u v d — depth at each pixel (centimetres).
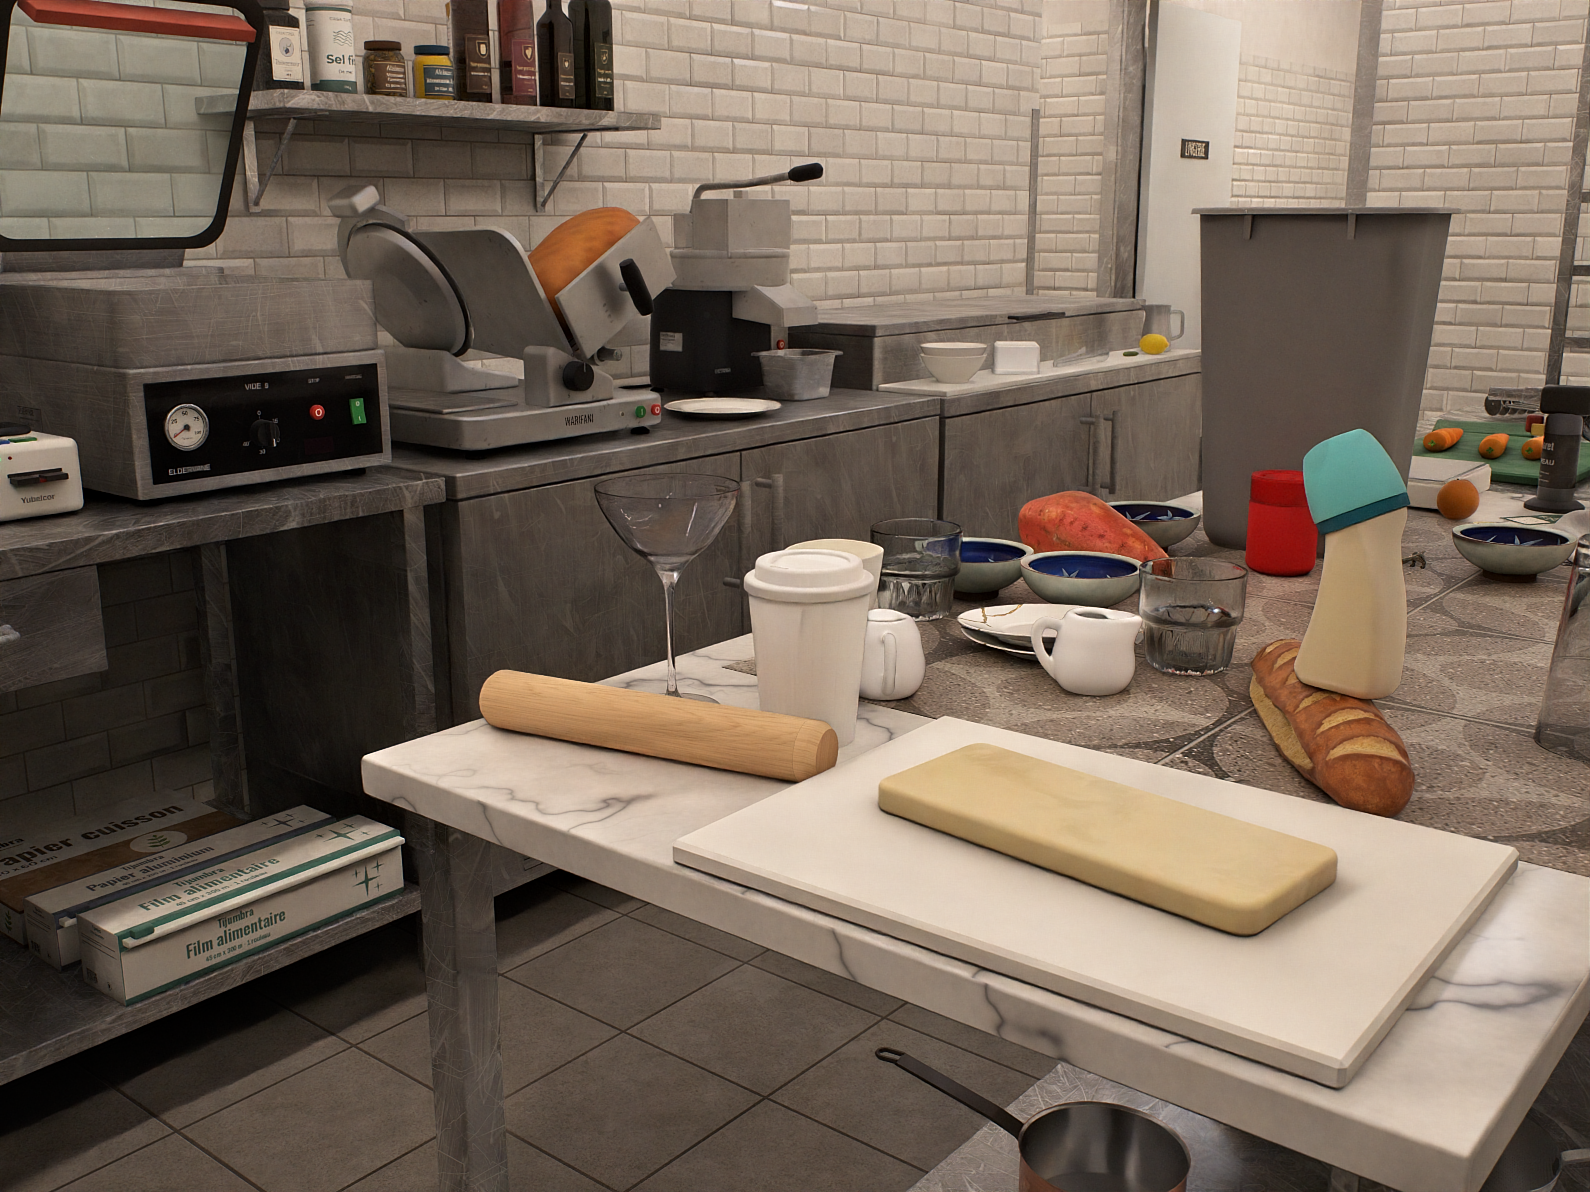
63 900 226.8
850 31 408.2
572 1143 216.4
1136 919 80.4
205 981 222.4
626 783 103.9
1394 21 521.9
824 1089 229.6
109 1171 210.3
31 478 200.8
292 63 263.1
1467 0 506.3
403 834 268.2
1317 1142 66.9
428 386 283.3
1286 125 758.5
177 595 282.6
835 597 106.1
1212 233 167.6
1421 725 115.1
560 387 263.4
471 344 294.7
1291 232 162.4
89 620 199.4
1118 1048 72.6
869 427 325.0
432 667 245.3
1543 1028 72.4
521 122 295.7
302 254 292.0
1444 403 534.9
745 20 376.4
